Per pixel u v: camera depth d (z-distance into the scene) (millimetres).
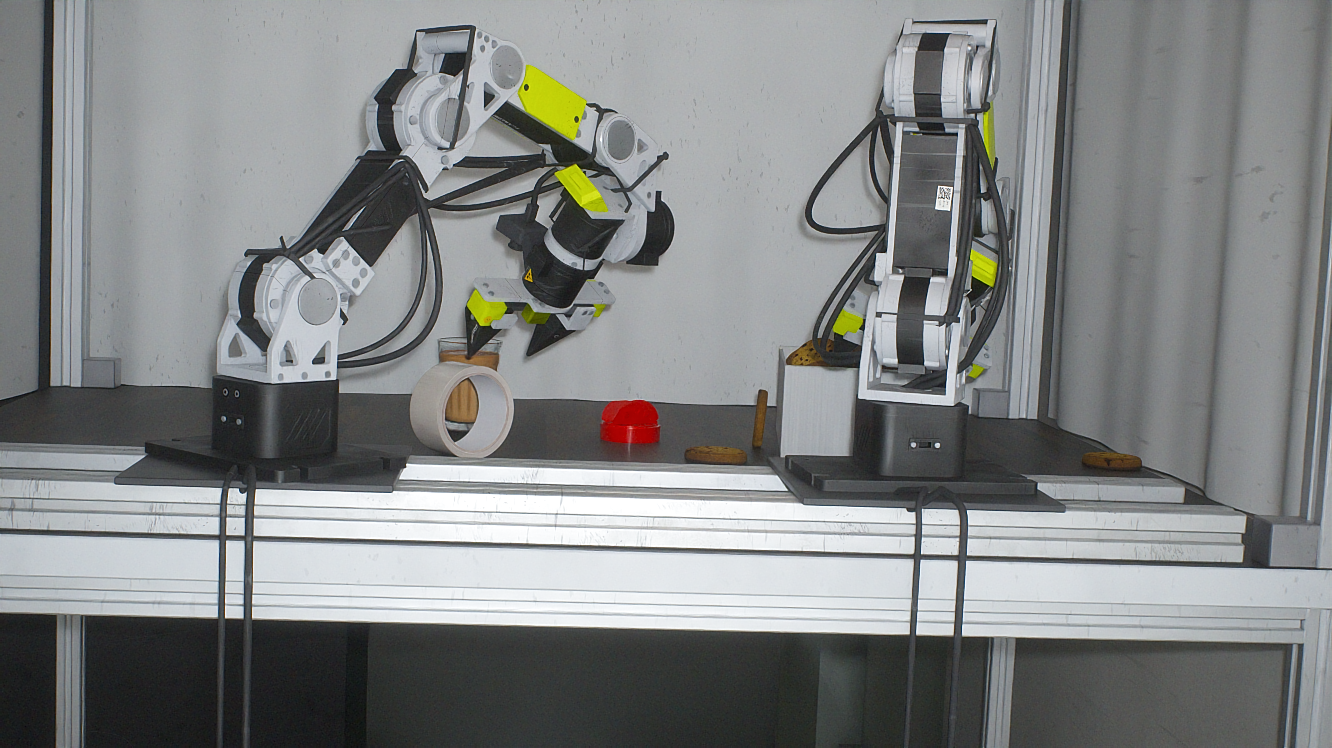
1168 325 1857
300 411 1366
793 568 1340
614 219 1596
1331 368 1361
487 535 1332
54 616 2377
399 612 1331
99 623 2410
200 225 2224
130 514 1310
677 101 2257
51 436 1775
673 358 2289
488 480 1461
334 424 1393
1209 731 1857
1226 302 1679
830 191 2279
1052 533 1372
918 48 1406
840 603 1356
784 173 2280
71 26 2143
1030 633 1370
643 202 1625
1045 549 1365
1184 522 1372
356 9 2204
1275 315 1595
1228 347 1671
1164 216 1872
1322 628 1395
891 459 1394
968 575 1351
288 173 2228
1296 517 1397
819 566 1341
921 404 1404
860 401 1439
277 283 1352
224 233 2218
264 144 2218
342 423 1964
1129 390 1970
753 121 2271
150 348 2230
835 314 1559
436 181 2244
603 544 1339
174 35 2203
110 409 1996
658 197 1676
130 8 2189
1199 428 1772
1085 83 2157
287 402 1355
